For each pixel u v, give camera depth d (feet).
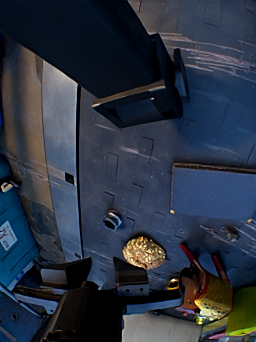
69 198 1.495
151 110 0.456
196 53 0.664
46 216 1.855
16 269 2.074
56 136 1.220
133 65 0.301
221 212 0.906
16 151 1.532
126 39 0.245
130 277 0.462
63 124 1.144
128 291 0.428
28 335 2.111
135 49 0.271
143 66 0.311
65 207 1.591
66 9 0.167
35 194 1.730
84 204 1.448
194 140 0.863
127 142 1.021
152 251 1.294
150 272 1.584
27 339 1.994
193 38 0.633
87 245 1.781
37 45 0.228
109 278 2.021
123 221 1.354
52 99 1.084
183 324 1.941
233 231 1.007
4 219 1.761
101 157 1.146
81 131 1.113
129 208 1.261
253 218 0.907
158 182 1.064
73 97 1.017
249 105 0.671
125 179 1.152
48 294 0.434
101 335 0.244
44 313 2.770
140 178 1.102
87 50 0.257
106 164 1.156
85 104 1.010
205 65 0.672
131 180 1.137
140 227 1.313
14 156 1.588
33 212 1.966
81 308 0.311
